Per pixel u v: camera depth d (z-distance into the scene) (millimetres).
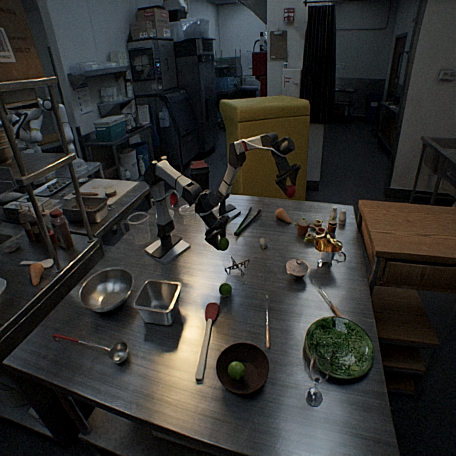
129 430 1319
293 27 3257
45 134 4797
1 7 993
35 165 1227
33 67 1124
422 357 1809
